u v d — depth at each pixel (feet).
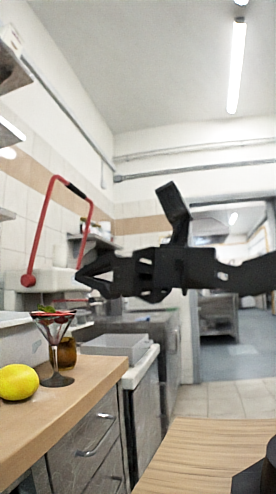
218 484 0.839
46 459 1.119
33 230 4.773
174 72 7.160
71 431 1.414
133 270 0.753
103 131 9.371
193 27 5.452
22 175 4.501
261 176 8.866
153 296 0.929
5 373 1.333
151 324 5.196
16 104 4.292
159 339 5.132
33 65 4.581
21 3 4.047
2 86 3.427
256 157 9.020
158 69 7.022
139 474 2.584
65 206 6.137
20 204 4.416
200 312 16.351
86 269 1.021
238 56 6.159
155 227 9.462
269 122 9.110
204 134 9.647
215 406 6.309
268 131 9.064
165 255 0.933
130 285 0.749
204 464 1.005
